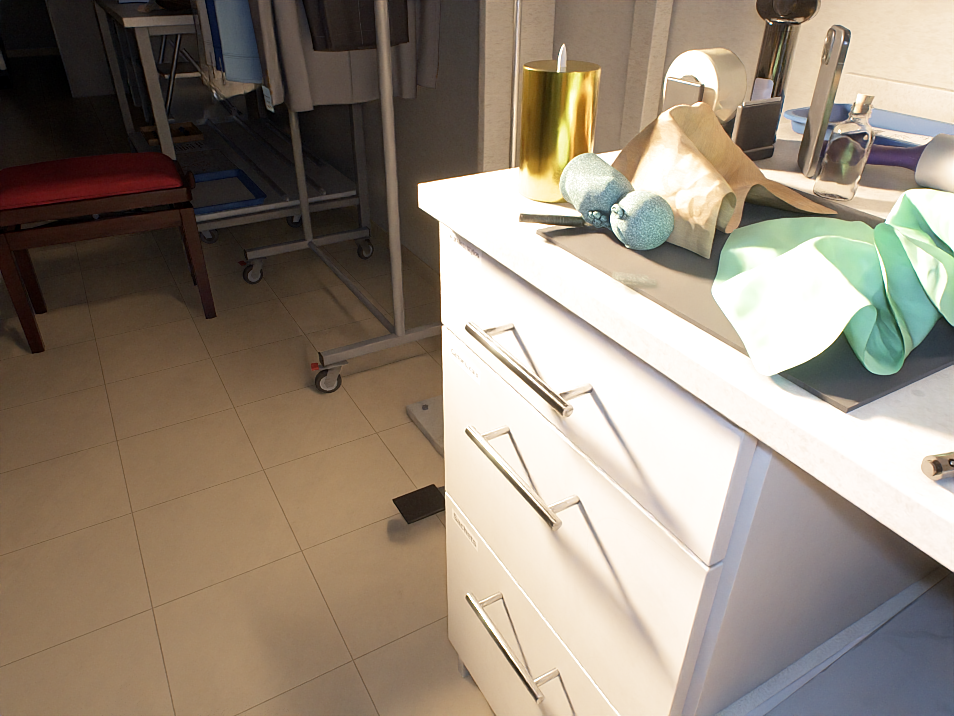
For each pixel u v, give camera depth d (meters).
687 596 0.566
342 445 1.789
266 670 1.245
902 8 0.953
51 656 1.266
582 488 0.667
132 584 1.406
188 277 2.644
